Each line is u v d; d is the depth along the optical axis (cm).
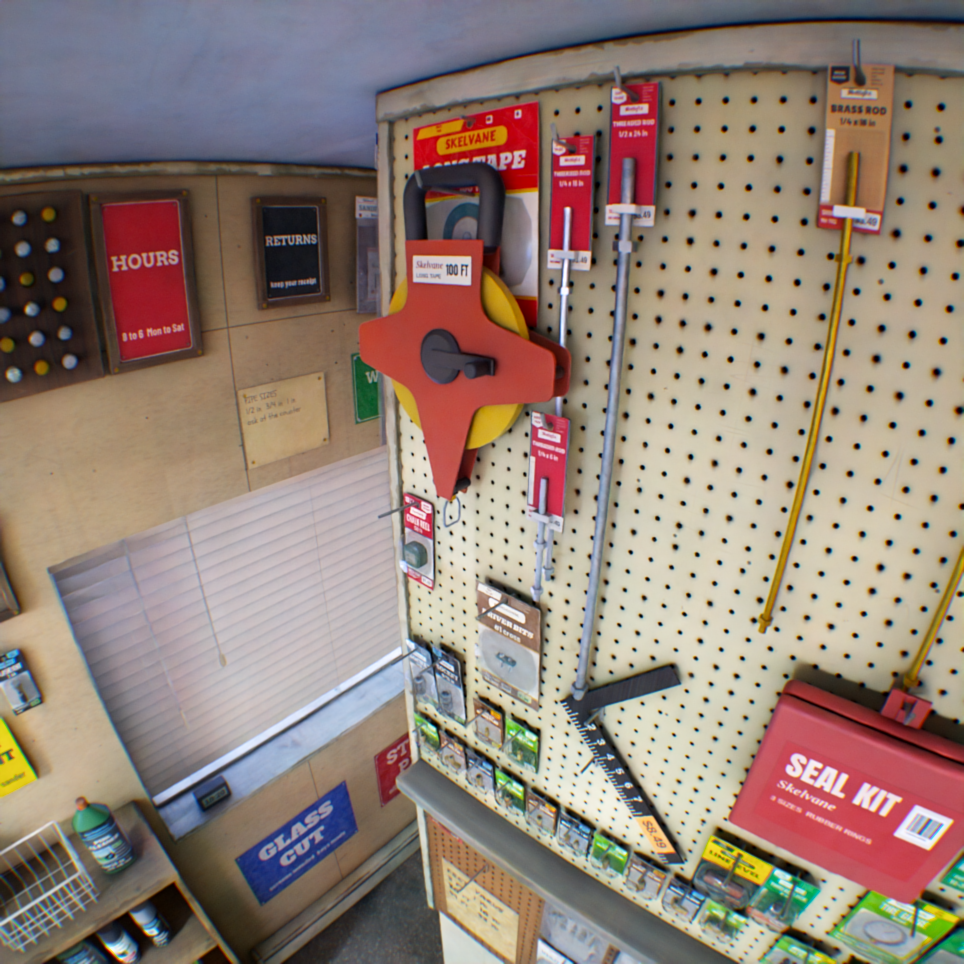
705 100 41.6
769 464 48.8
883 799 41.7
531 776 87.7
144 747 142.9
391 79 58.6
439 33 44.3
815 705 48.0
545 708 79.9
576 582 68.8
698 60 39.6
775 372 46.0
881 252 37.0
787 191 40.2
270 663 172.9
